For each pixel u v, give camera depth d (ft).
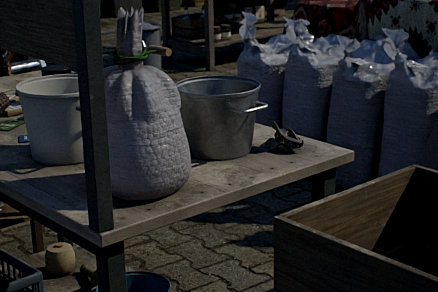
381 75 11.409
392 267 3.365
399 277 3.347
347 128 11.627
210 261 9.925
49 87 5.656
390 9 12.421
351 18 13.195
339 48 11.537
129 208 4.579
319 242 3.664
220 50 22.904
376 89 11.397
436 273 4.410
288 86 12.424
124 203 4.654
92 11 3.935
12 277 7.675
